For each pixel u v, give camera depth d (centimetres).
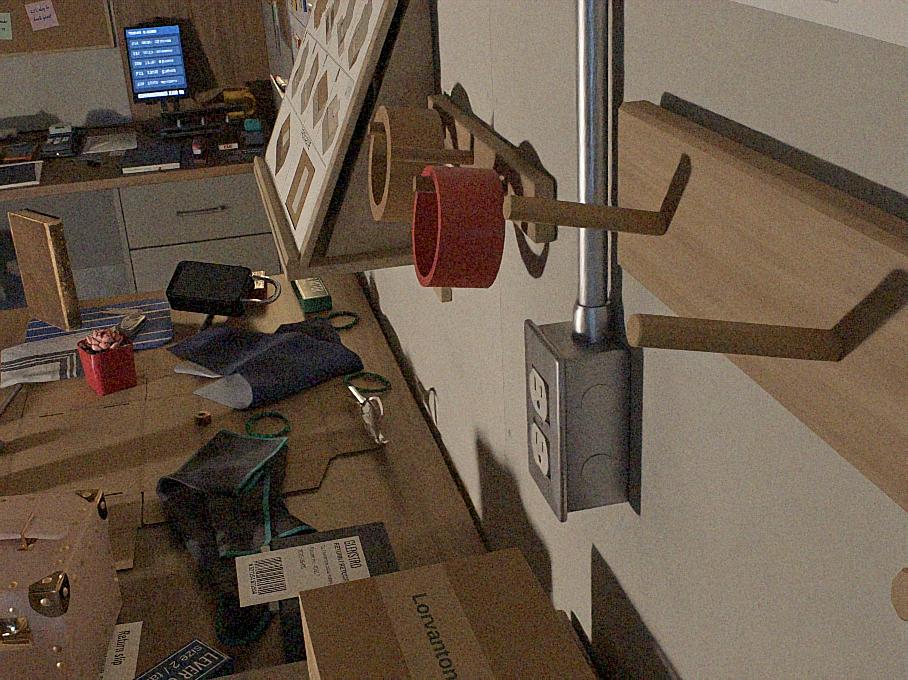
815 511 46.7
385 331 169.9
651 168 52.9
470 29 92.4
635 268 56.8
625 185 56.5
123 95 337.0
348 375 150.0
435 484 124.6
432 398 136.8
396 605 73.5
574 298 75.0
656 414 63.2
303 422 139.6
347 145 106.0
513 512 102.1
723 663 58.7
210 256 294.1
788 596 50.2
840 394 39.1
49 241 165.8
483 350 105.0
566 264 75.7
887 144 38.1
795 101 43.6
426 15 105.4
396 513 119.4
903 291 34.6
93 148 308.3
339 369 150.6
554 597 91.7
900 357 35.2
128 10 328.1
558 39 70.6
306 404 144.2
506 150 83.9
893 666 42.4
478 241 78.4
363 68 104.1
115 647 101.0
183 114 314.7
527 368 70.9
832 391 39.6
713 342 37.0
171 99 323.0
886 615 42.4
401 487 124.4
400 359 158.7
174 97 323.2
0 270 343.3
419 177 80.0
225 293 171.8
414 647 69.5
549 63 73.1
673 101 54.8
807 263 40.0
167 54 325.0
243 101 329.3
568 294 76.2
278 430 137.9
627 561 71.9
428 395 139.4
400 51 106.1
